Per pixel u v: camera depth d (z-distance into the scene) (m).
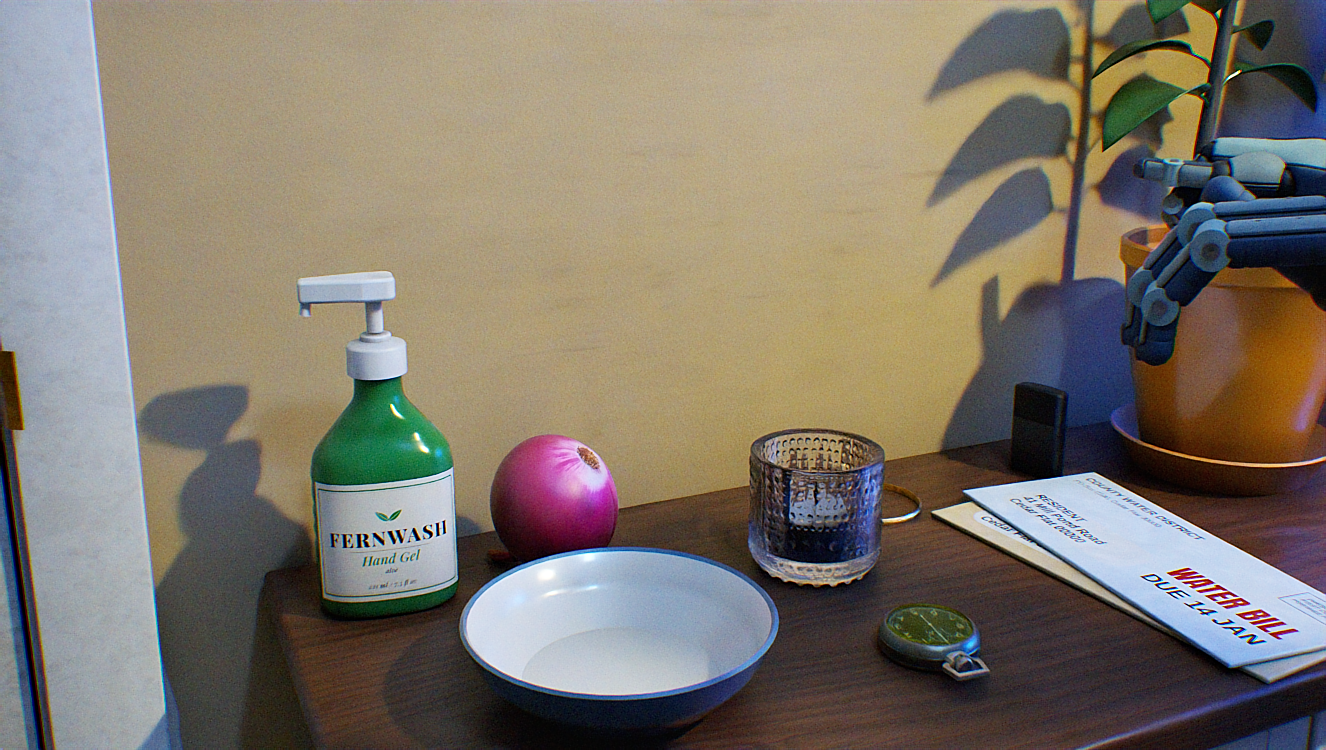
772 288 0.841
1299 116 1.016
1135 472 0.877
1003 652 0.632
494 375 0.770
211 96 0.667
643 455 0.827
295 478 0.731
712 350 0.831
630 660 0.613
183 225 0.675
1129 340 0.431
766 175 0.820
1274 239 0.386
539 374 0.782
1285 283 0.780
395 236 0.725
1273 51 0.988
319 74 0.688
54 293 0.643
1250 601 0.671
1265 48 0.984
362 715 0.578
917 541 0.764
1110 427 0.971
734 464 0.858
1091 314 0.967
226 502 0.717
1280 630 0.640
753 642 0.597
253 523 0.727
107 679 0.696
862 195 0.855
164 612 0.716
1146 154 0.955
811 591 0.699
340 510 0.650
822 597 0.692
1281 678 0.606
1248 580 0.696
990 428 0.949
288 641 0.650
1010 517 0.783
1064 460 0.900
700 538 0.770
